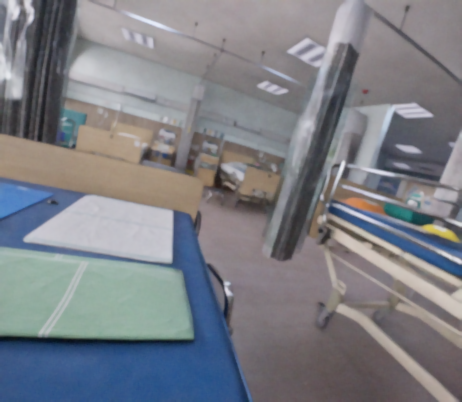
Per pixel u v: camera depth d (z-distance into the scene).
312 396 1.094
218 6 2.485
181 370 0.329
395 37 2.122
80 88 4.898
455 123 3.586
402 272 1.118
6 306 0.316
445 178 2.565
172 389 0.296
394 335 1.803
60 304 0.357
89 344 0.322
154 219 0.880
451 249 0.929
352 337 1.655
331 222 1.816
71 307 0.359
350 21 1.611
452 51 2.017
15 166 0.909
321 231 1.599
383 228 1.204
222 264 2.277
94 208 0.806
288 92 4.963
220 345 0.397
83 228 0.641
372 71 2.933
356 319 1.392
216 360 0.364
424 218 1.580
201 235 2.853
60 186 0.988
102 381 0.277
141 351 0.340
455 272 0.898
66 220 0.654
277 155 6.753
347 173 4.300
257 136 6.472
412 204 1.737
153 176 1.102
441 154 5.725
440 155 5.854
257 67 4.044
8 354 0.267
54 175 0.967
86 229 0.641
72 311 0.352
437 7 1.609
